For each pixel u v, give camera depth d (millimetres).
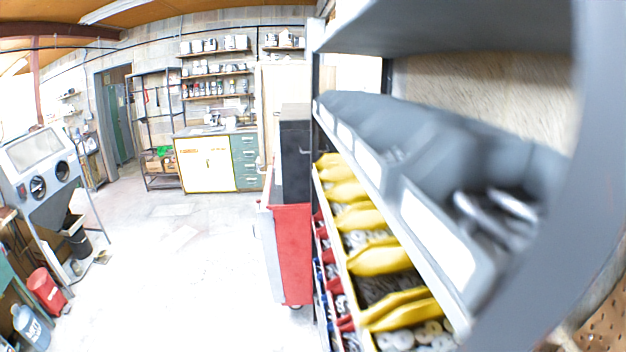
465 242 104
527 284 58
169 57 2578
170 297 1372
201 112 3013
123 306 1146
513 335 58
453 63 458
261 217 1020
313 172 859
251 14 2591
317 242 851
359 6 235
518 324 57
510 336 59
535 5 104
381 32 355
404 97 720
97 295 1124
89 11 1131
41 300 600
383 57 751
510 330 60
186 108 2939
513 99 310
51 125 1057
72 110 2283
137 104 2723
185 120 2987
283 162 950
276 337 1229
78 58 2057
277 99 1630
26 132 787
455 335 254
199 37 2570
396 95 776
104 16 1341
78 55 2032
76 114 2424
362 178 276
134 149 4181
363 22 298
